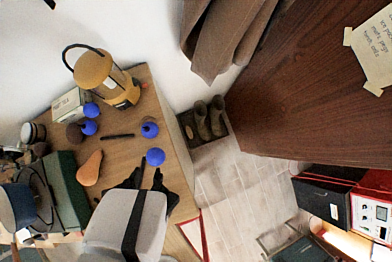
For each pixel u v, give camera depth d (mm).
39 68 209
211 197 1180
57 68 249
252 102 753
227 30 185
